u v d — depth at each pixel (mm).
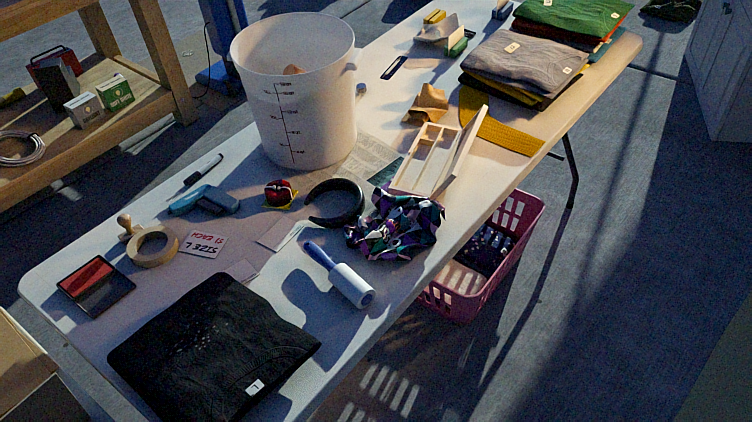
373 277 1303
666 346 1966
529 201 2184
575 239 2317
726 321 2021
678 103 2898
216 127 2988
